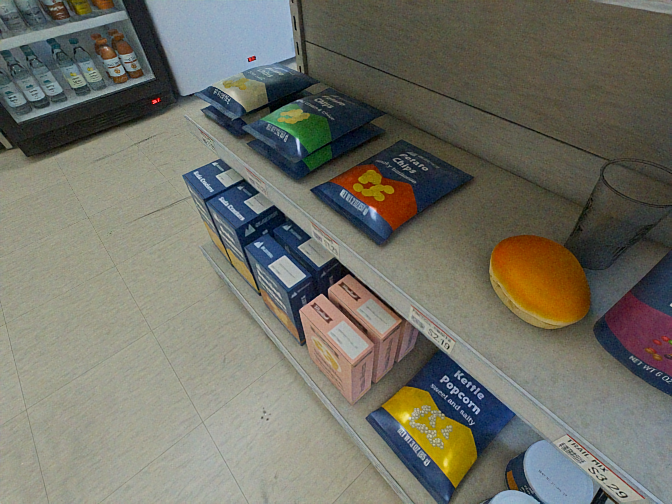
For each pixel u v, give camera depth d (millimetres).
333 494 678
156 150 1518
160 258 1103
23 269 1099
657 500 270
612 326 343
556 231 463
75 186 1373
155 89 1617
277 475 703
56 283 1056
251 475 705
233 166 644
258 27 1808
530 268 363
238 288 840
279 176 571
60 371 870
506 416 604
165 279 1047
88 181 1391
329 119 563
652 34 352
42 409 811
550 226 470
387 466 585
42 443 763
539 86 456
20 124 1377
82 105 1473
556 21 406
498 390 357
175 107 1775
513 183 532
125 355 890
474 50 496
